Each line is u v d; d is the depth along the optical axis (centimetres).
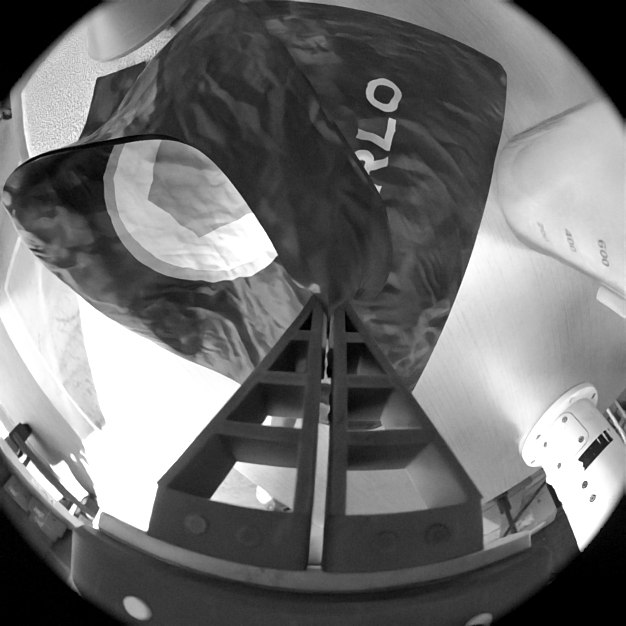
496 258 16.4
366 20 11.0
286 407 7.3
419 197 13.3
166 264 16.9
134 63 12.4
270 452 5.9
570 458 15.2
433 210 13.6
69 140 14.6
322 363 8.0
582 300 16.5
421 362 17.7
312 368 6.9
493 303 17.5
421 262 14.5
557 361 18.7
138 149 14.4
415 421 5.7
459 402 20.6
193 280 18.0
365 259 9.9
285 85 10.5
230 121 10.6
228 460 6.3
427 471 5.4
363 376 6.6
